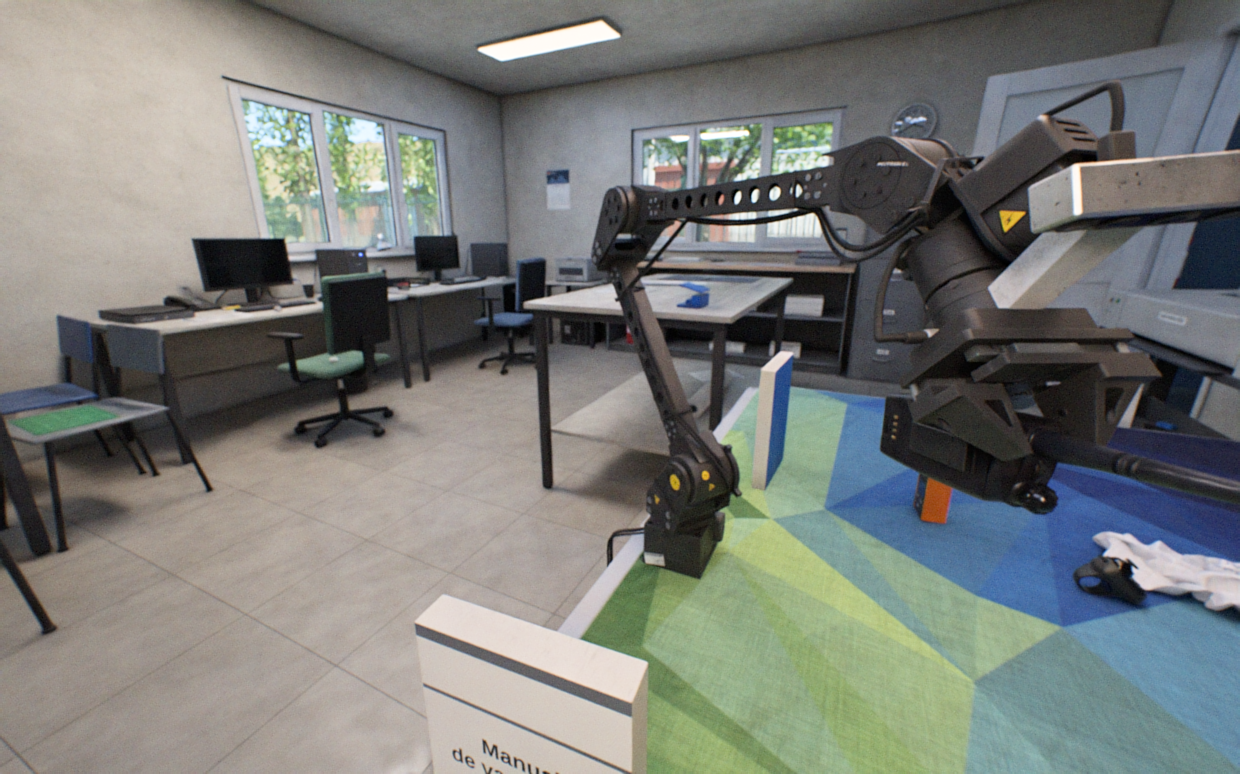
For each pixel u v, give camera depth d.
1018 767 0.466
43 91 2.689
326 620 1.593
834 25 3.824
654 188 0.703
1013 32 3.644
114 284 2.969
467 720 0.346
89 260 2.874
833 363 4.260
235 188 3.443
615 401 2.723
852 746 0.478
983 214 0.331
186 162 3.198
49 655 1.510
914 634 0.608
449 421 3.276
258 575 1.808
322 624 1.577
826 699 0.524
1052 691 0.539
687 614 0.642
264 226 3.654
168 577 1.812
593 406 2.649
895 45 3.946
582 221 5.572
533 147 5.623
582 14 3.567
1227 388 2.286
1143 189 0.236
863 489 0.947
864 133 4.173
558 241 5.775
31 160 2.671
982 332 0.299
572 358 4.873
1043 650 0.589
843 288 4.529
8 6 2.587
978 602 0.660
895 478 0.987
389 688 1.353
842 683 0.542
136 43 2.963
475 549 1.946
